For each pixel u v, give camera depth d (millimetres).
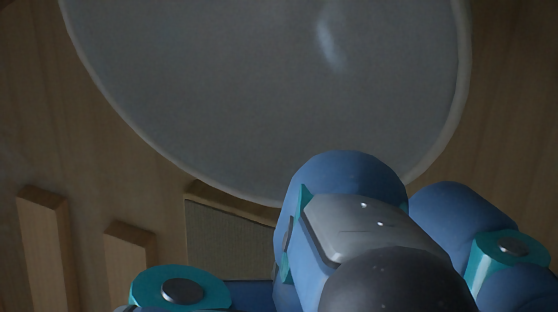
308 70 344
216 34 347
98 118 435
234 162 339
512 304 168
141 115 337
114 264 473
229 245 425
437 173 372
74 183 467
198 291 149
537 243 183
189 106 344
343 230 112
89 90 427
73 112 439
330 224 118
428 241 114
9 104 455
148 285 149
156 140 337
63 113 443
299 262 124
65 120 445
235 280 156
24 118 456
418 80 313
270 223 408
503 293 171
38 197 475
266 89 347
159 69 342
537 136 344
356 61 335
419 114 308
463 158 363
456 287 99
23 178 482
